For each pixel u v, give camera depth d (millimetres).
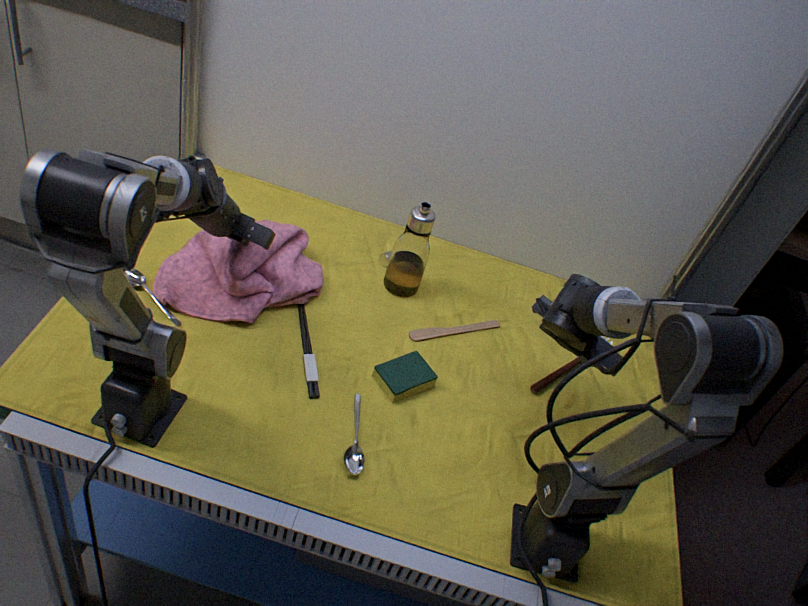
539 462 1002
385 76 1133
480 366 1110
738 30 970
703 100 1045
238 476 878
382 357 1076
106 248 594
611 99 1076
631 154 1127
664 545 949
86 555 1444
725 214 1138
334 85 1163
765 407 2250
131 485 869
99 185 564
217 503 849
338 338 1083
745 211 1267
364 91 1158
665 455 663
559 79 1073
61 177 562
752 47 980
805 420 2250
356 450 938
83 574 1316
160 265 1106
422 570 849
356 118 1194
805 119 1135
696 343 584
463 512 916
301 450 926
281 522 851
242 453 903
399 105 1161
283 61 1154
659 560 930
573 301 829
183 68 1452
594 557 912
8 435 857
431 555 865
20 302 1866
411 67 1113
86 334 978
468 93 1121
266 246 957
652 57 1021
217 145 1292
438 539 880
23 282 1917
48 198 563
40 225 582
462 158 1200
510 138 1156
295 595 1252
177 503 872
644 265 1260
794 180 1207
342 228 1275
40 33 1469
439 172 1228
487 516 919
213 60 1180
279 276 1080
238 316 1042
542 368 1138
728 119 1055
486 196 1239
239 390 971
